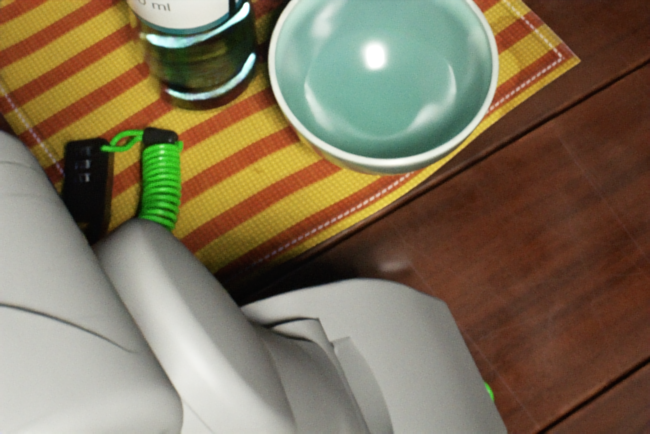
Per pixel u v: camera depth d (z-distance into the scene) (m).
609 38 0.741
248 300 0.657
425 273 0.667
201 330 0.282
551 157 0.702
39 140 0.697
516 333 0.653
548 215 0.685
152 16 0.621
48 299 0.224
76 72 0.718
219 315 0.296
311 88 0.686
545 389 0.639
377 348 0.460
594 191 0.693
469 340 0.650
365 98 0.698
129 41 0.730
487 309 0.659
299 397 0.363
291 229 0.676
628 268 0.672
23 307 0.220
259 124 0.706
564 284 0.667
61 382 0.212
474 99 0.667
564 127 0.712
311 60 0.688
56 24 0.733
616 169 0.700
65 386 0.212
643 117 0.716
